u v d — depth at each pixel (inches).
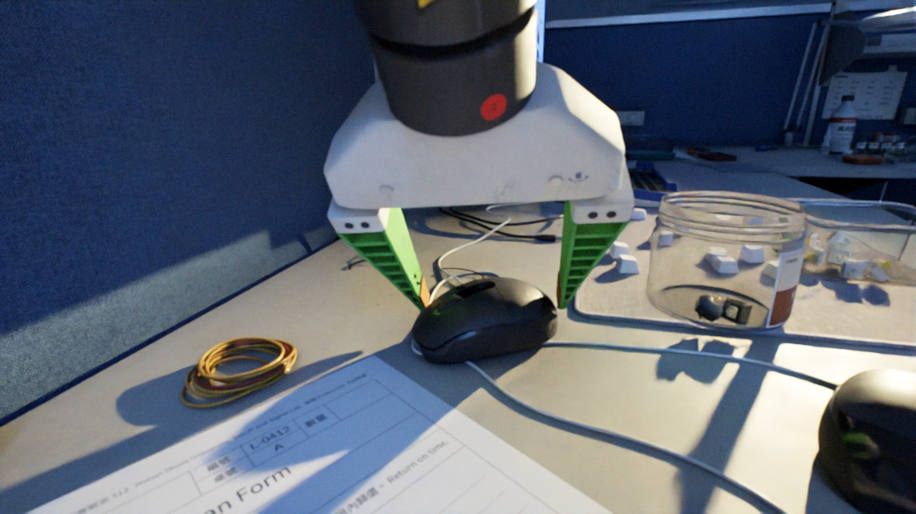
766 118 62.01
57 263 10.49
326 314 13.23
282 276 16.30
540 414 8.79
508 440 8.12
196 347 11.49
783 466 7.45
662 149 51.70
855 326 11.80
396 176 7.22
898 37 51.00
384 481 7.24
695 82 62.96
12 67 9.44
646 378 9.90
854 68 57.92
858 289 14.12
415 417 8.72
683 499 6.86
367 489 7.09
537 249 18.93
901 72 56.75
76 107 10.68
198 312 14.57
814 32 54.47
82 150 10.87
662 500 6.84
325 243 21.79
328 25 20.87
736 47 60.54
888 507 6.24
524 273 16.23
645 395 9.32
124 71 11.74
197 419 8.80
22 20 9.56
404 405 9.08
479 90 5.43
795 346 11.10
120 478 7.38
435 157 6.83
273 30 17.23
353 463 7.62
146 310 12.78
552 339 11.61
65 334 10.75
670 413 8.77
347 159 7.03
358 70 23.91
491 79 5.37
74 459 7.83
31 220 9.94
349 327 12.42
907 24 41.13
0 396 9.59
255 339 11.19
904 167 40.52
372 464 7.59
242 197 16.18
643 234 20.46
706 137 64.59
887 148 49.66
